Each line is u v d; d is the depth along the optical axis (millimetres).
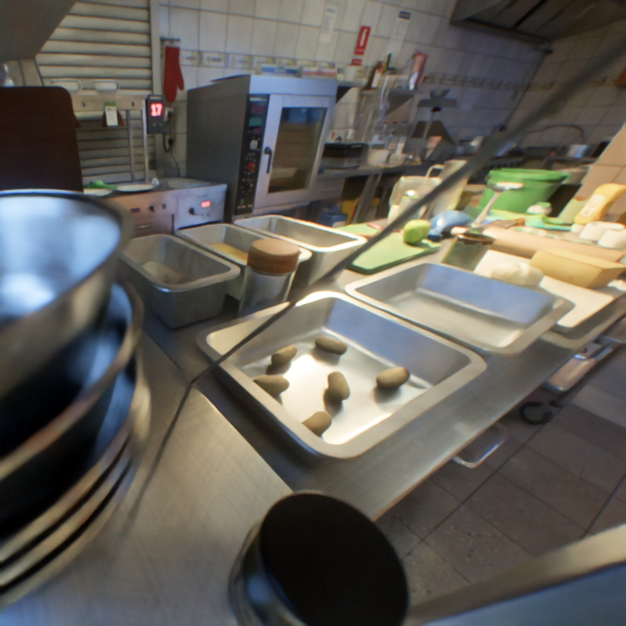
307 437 286
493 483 1224
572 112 3750
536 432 1416
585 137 3729
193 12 1926
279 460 341
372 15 2466
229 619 193
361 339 493
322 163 2501
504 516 1118
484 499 1173
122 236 113
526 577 110
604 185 922
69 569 219
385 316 457
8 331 65
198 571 215
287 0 2124
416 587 959
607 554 86
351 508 145
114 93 1963
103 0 1679
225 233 786
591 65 72
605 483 1198
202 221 2132
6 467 83
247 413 399
